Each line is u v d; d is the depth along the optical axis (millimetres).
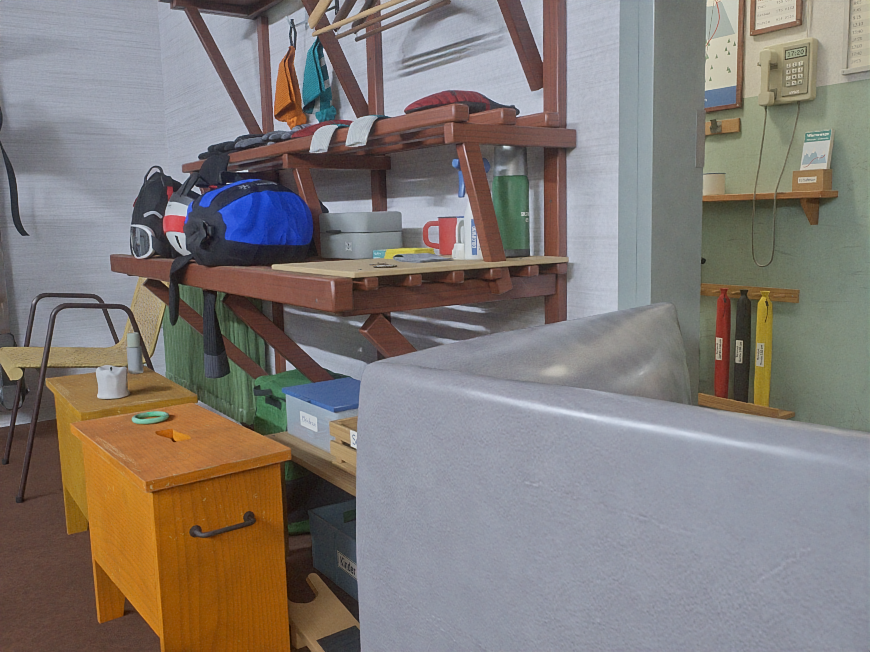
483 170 1425
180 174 3624
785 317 2985
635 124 1424
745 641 555
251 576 1448
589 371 964
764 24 2927
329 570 1898
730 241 3147
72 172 3519
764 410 2965
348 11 1847
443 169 1928
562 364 947
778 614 538
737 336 3062
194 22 2578
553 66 1548
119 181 3637
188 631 1382
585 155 1536
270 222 1709
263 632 1474
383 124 1554
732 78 3058
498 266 1456
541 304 1683
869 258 2707
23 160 3404
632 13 1405
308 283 1331
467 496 730
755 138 3014
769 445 541
